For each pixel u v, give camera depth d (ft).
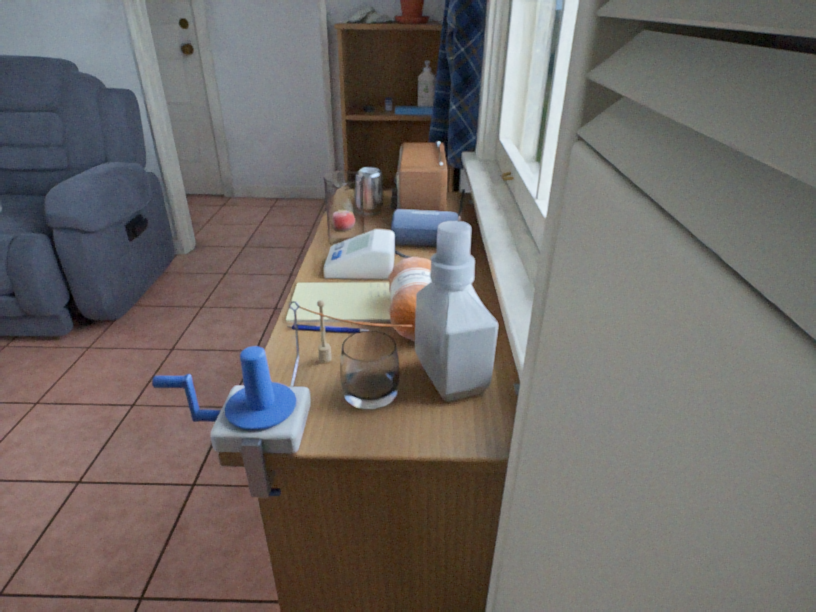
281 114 11.425
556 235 0.702
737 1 0.338
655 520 0.397
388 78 7.990
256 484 2.232
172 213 9.209
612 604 0.477
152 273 8.221
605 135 0.567
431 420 2.392
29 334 6.982
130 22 7.707
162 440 5.599
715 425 0.321
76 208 6.392
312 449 2.231
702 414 0.335
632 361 0.443
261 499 2.653
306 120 11.479
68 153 7.555
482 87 5.032
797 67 0.329
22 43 7.927
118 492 5.009
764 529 0.275
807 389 0.247
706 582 0.327
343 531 2.758
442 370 2.372
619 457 0.467
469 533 2.747
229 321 7.654
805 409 0.248
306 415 2.353
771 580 0.269
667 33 0.520
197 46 10.781
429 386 2.601
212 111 11.367
